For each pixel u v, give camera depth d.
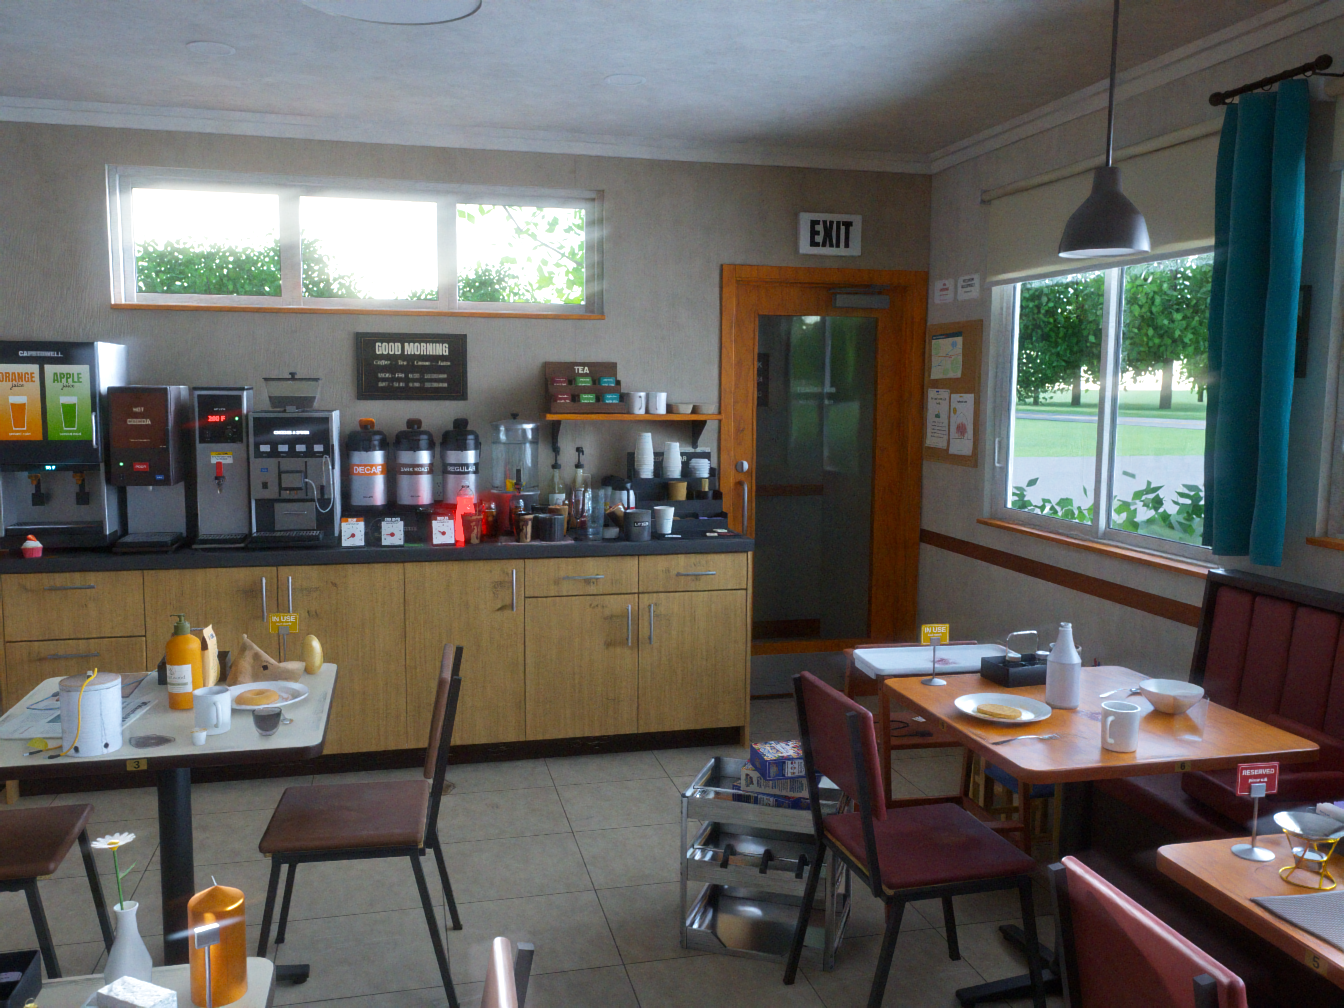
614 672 4.634
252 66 3.946
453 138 4.848
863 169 5.304
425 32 3.538
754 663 5.544
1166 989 1.513
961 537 5.189
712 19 3.386
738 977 2.968
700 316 5.211
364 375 4.874
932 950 3.119
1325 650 3.035
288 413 4.358
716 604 4.708
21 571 4.042
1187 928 3.000
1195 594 3.672
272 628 3.126
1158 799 3.057
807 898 2.921
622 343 5.138
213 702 2.562
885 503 5.621
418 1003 2.834
